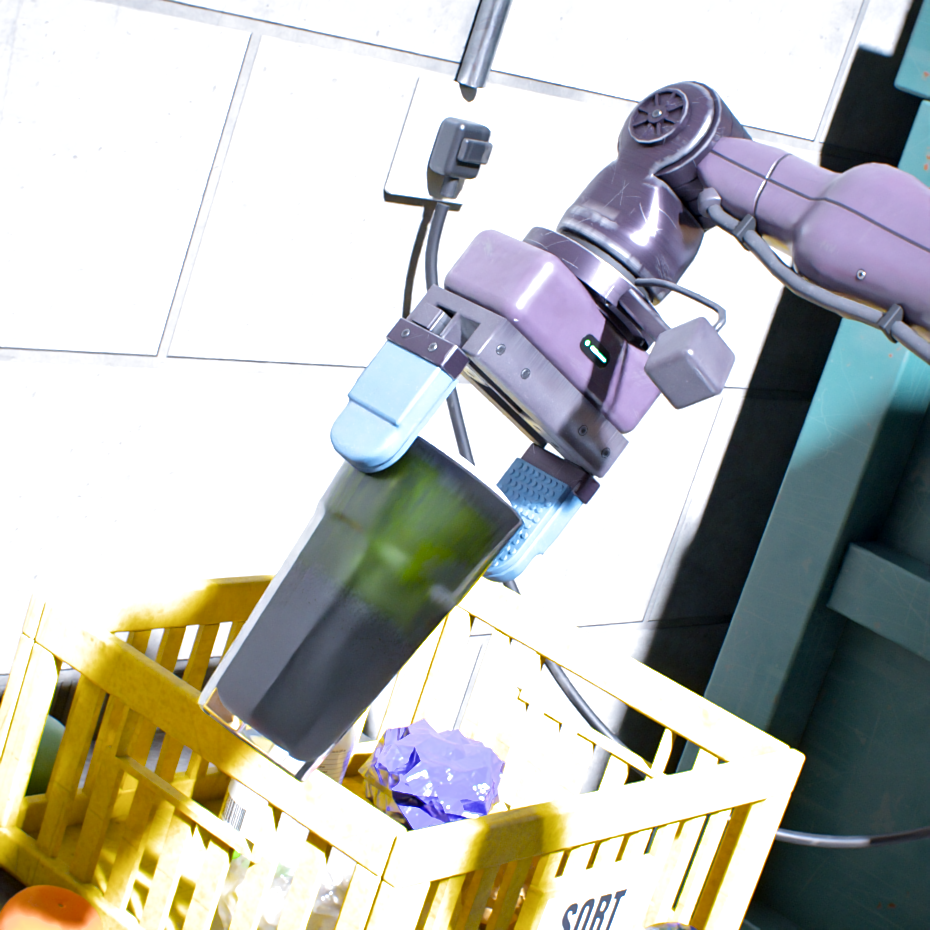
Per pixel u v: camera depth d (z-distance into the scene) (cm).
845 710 198.4
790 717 197.7
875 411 189.0
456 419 163.9
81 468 148.7
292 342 158.6
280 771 120.0
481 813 151.1
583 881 130.3
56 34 133.2
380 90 154.9
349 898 117.2
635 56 173.6
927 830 167.4
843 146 200.0
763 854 147.5
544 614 157.4
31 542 148.1
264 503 163.2
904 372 187.8
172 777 146.5
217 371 154.3
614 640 205.1
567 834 126.5
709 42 179.7
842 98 196.8
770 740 146.9
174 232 146.3
